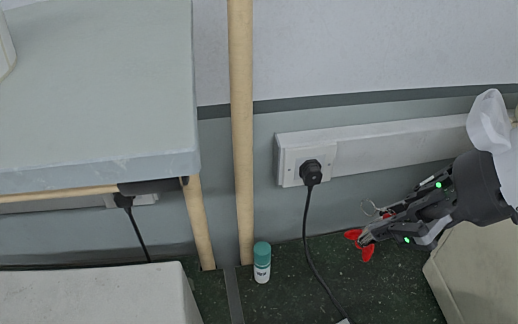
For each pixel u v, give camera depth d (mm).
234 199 655
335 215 763
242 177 515
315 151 558
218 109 518
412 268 670
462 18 502
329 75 522
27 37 245
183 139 157
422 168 729
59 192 171
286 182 591
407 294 626
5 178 137
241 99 427
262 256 574
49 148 147
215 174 602
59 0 315
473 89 610
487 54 561
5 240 596
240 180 520
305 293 628
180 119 168
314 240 720
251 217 586
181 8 282
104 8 287
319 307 607
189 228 683
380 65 530
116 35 241
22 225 579
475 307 482
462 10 492
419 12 481
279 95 526
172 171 158
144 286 349
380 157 617
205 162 579
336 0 445
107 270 358
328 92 542
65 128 159
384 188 741
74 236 630
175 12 275
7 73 197
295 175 583
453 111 635
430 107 614
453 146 650
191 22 260
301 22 457
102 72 200
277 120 556
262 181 639
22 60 214
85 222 610
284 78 509
